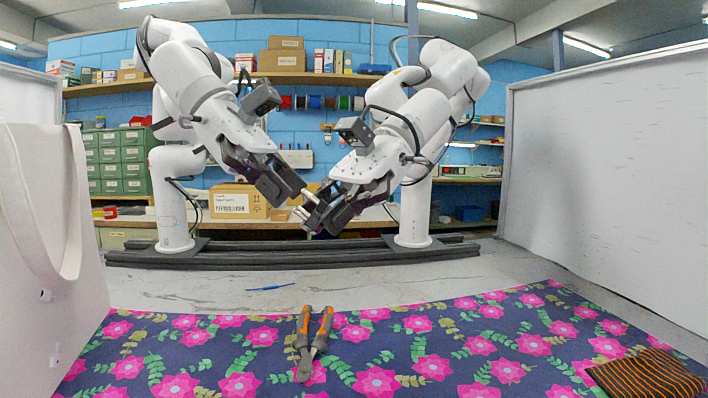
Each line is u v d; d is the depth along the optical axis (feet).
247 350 1.402
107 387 0.927
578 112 2.292
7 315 0.653
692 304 1.211
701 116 1.206
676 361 0.968
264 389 1.134
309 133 5.640
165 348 1.298
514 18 8.786
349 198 1.164
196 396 1.020
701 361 0.930
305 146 5.666
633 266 1.736
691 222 1.297
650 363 0.988
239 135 1.046
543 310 1.767
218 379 1.152
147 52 1.613
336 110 5.655
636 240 1.729
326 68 4.817
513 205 3.300
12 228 0.732
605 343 1.296
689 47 1.157
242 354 1.363
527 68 13.818
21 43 6.099
